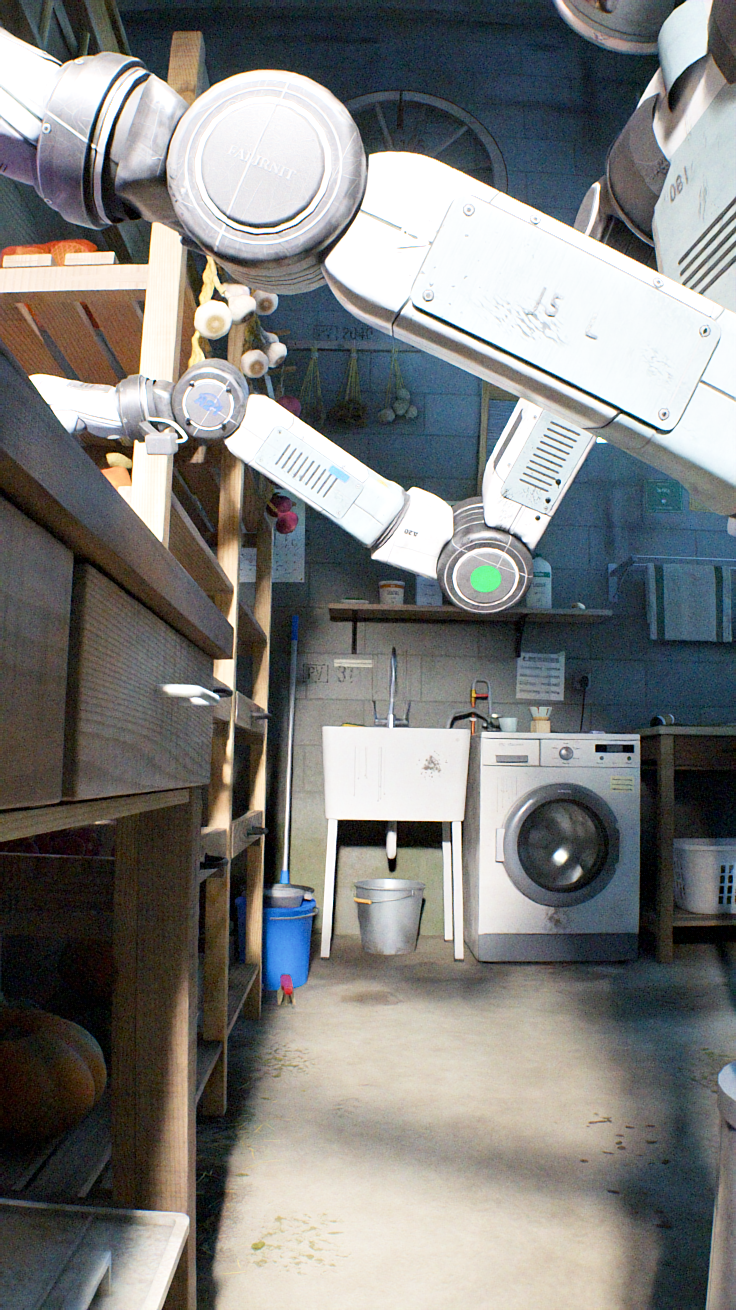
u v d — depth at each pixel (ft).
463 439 13.791
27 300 4.079
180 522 4.432
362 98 14.136
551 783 11.261
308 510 13.650
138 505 3.876
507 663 13.440
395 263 1.027
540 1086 6.682
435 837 13.165
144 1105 3.223
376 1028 8.242
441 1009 8.945
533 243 1.013
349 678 13.393
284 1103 6.271
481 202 1.005
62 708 1.667
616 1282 3.883
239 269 1.061
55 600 1.613
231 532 6.387
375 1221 4.540
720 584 13.102
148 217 1.158
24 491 1.385
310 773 13.244
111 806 2.252
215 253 1.022
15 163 1.041
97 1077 4.362
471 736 12.233
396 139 14.337
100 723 1.927
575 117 14.429
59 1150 4.080
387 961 11.196
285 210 0.993
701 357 1.033
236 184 0.986
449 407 13.843
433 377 13.892
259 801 8.638
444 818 11.363
